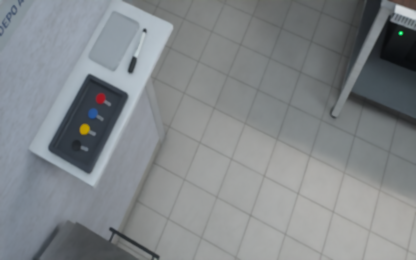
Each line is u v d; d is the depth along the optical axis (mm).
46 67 1088
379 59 2180
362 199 2156
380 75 2146
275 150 2263
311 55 2468
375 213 2129
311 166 2226
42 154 1115
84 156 1106
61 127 1124
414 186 2173
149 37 1238
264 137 2291
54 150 1101
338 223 2116
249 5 2606
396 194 2161
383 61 2175
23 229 1231
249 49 2493
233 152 2265
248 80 2419
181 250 2087
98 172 1093
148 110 1924
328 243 2082
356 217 2124
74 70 1204
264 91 2391
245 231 2113
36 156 1175
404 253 2056
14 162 1087
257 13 2584
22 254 1271
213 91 2399
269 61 2460
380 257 2052
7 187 1092
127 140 1795
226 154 2262
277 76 2424
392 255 2054
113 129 1136
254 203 2163
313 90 2386
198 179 2216
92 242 1342
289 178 2205
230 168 2233
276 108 2351
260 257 2066
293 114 2336
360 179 2194
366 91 2116
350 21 2546
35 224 1288
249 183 2201
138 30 1248
